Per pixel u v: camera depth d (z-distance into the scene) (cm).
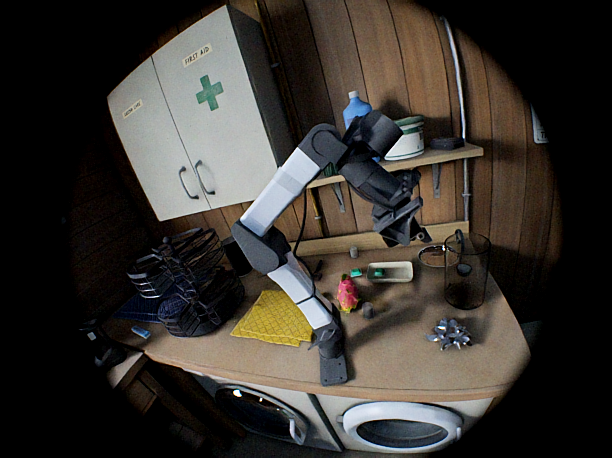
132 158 91.0
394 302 72.6
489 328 53.4
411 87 73.1
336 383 52.8
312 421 84.4
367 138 35.7
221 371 65.1
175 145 82.2
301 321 75.1
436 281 75.3
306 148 36.1
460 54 63.5
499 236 88.3
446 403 60.2
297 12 69.7
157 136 82.4
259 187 81.5
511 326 51.2
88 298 103.8
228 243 116.6
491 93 66.3
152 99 75.3
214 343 76.9
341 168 38.2
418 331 60.2
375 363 55.5
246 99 67.8
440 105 73.2
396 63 70.7
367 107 68.4
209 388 96.8
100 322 107.8
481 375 43.8
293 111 87.5
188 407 119.8
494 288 64.3
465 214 86.6
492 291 63.5
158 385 85.2
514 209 81.6
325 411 80.6
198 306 93.3
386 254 98.5
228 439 117.9
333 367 56.7
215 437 105.6
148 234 146.1
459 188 84.5
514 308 101.8
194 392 95.2
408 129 65.9
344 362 57.2
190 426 99.7
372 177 37.9
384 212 40.4
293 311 80.6
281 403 80.1
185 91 71.1
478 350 49.4
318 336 54.9
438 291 71.0
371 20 65.9
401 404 62.9
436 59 66.6
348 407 76.0
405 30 64.8
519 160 73.2
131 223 135.3
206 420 124.0
